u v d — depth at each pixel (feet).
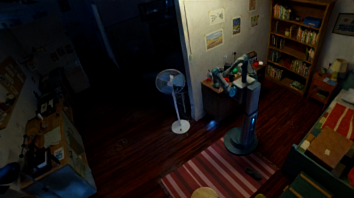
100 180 8.390
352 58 7.758
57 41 13.610
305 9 8.571
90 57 22.229
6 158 5.475
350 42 7.544
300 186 5.467
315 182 5.428
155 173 8.403
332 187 5.119
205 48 8.508
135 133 10.658
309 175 5.847
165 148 9.499
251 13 9.132
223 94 8.623
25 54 12.021
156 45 18.712
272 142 8.616
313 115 9.350
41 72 13.906
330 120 7.014
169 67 16.263
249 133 7.787
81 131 11.463
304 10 8.648
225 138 9.178
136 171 8.615
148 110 12.116
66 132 7.932
